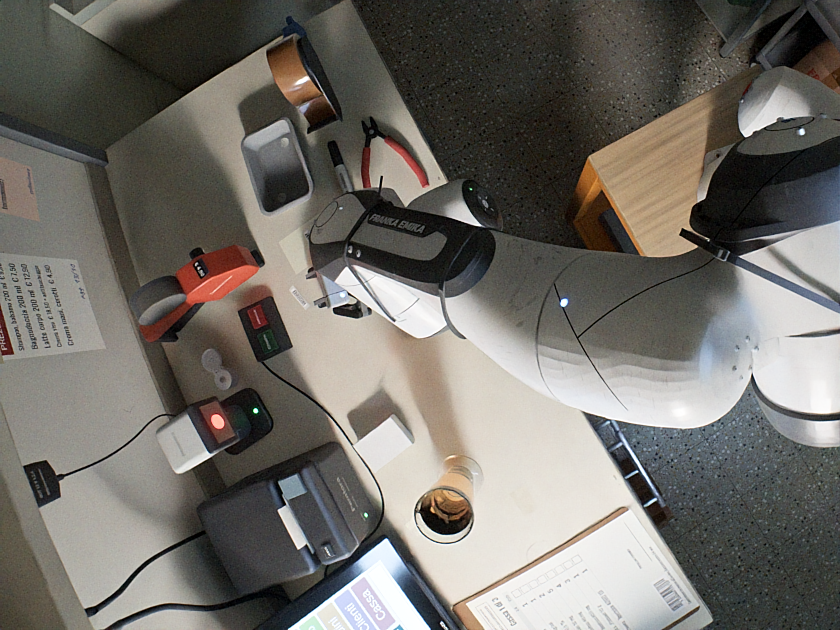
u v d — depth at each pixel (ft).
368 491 2.257
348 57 2.806
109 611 1.255
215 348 2.413
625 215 2.881
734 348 0.838
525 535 2.213
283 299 2.484
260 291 2.492
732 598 4.523
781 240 0.828
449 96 5.886
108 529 1.473
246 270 2.351
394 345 2.439
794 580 4.551
